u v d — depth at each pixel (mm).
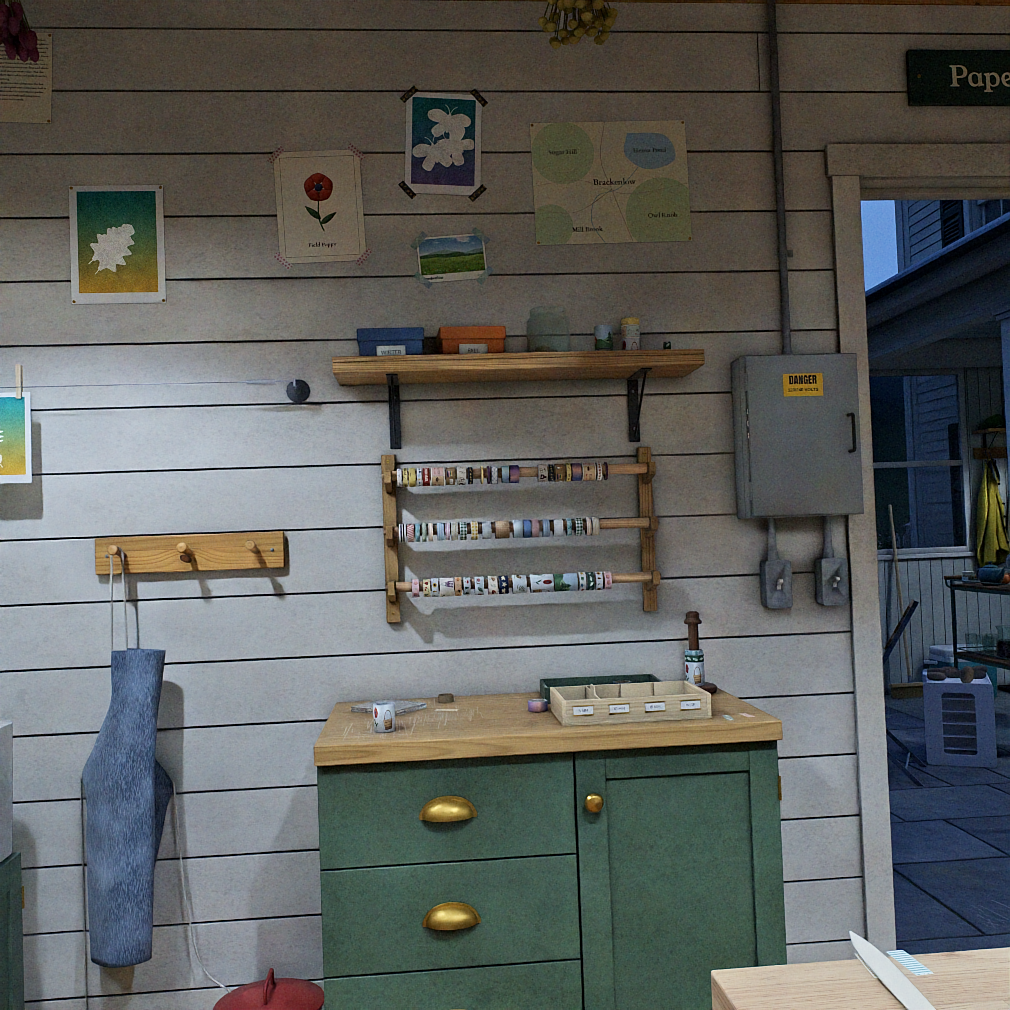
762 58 2275
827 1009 716
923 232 9819
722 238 2253
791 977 769
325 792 1723
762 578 2217
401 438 2178
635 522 2141
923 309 5805
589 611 2201
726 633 2226
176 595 2126
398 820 1732
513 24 2228
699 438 2235
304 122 2180
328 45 2190
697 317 2243
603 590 2205
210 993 2107
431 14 2212
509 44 2225
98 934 1958
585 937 1753
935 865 3476
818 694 2252
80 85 2142
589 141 2232
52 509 2109
